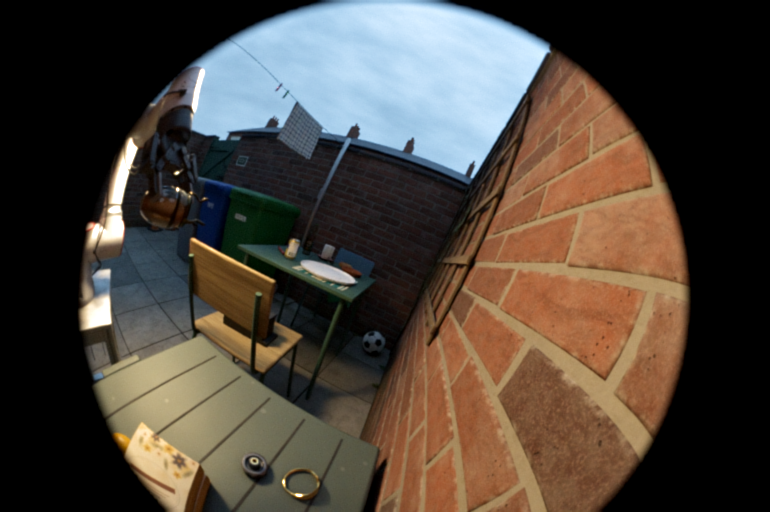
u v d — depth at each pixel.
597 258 0.112
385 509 0.232
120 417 0.099
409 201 1.933
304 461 0.292
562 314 0.142
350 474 0.304
